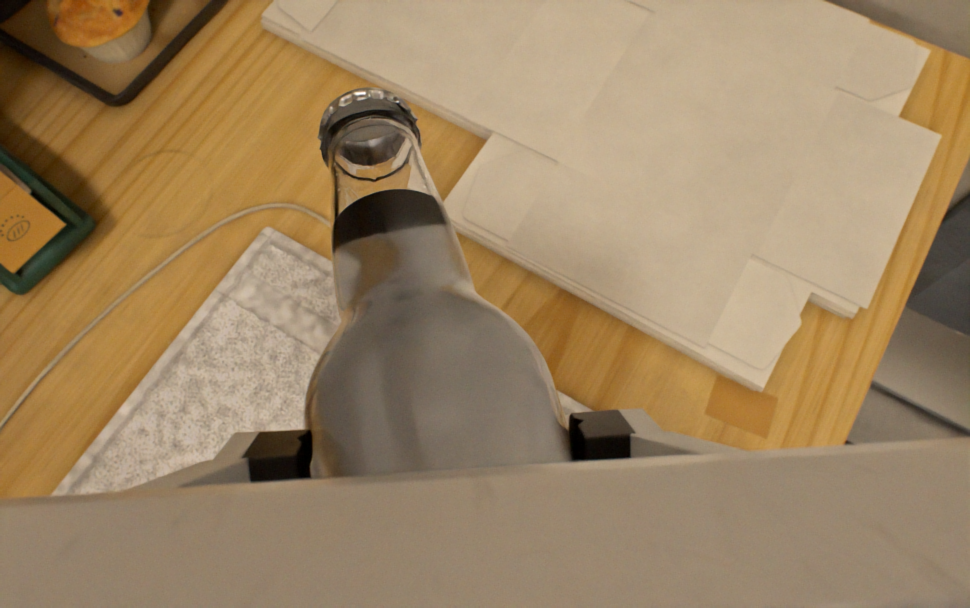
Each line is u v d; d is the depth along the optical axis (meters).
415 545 0.078
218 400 0.479
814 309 0.496
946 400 1.285
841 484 0.088
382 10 0.584
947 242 0.793
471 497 0.088
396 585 0.071
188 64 0.588
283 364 0.487
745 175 0.519
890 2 0.618
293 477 0.131
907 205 0.507
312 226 0.530
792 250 0.496
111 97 0.557
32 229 0.440
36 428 0.480
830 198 0.510
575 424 0.144
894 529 0.077
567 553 0.075
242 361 0.489
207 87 0.579
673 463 0.096
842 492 0.086
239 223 0.533
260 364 0.488
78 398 0.487
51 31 0.599
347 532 0.081
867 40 0.560
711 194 0.514
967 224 0.757
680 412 0.473
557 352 0.490
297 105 0.570
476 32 0.573
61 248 0.511
